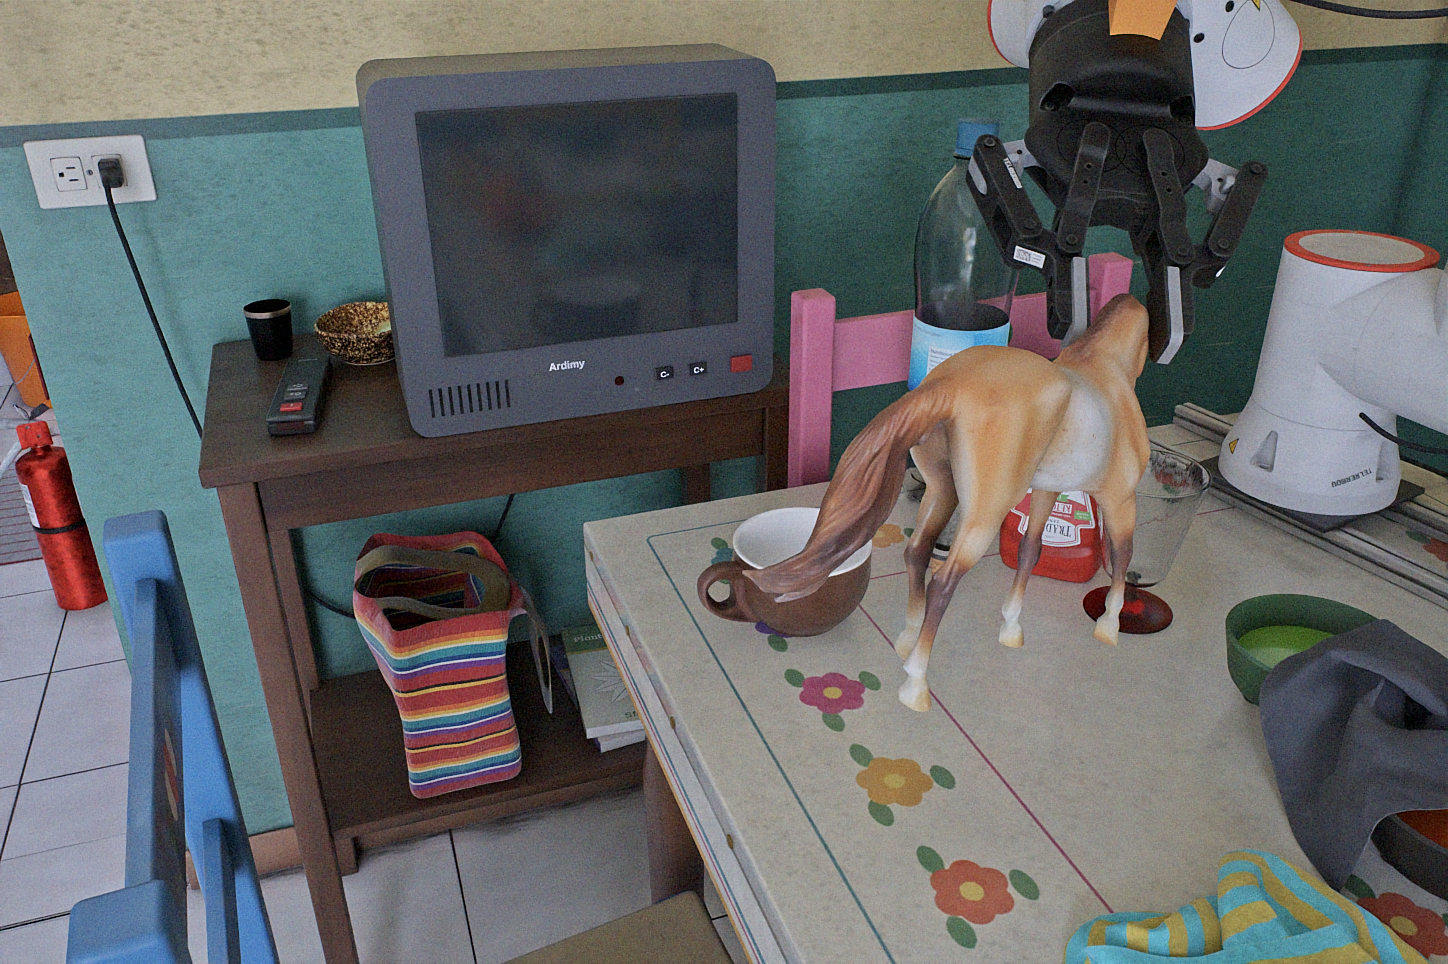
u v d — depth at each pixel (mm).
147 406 1375
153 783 547
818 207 1550
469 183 1014
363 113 1016
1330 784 695
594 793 1843
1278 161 1769
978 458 396
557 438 1192
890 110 1526
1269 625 831
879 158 1549
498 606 1430
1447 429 896
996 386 400
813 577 395
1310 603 825
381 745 1445
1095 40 534
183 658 738
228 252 1332
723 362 1174
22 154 1225
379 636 1311
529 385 1116
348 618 1579
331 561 1536
